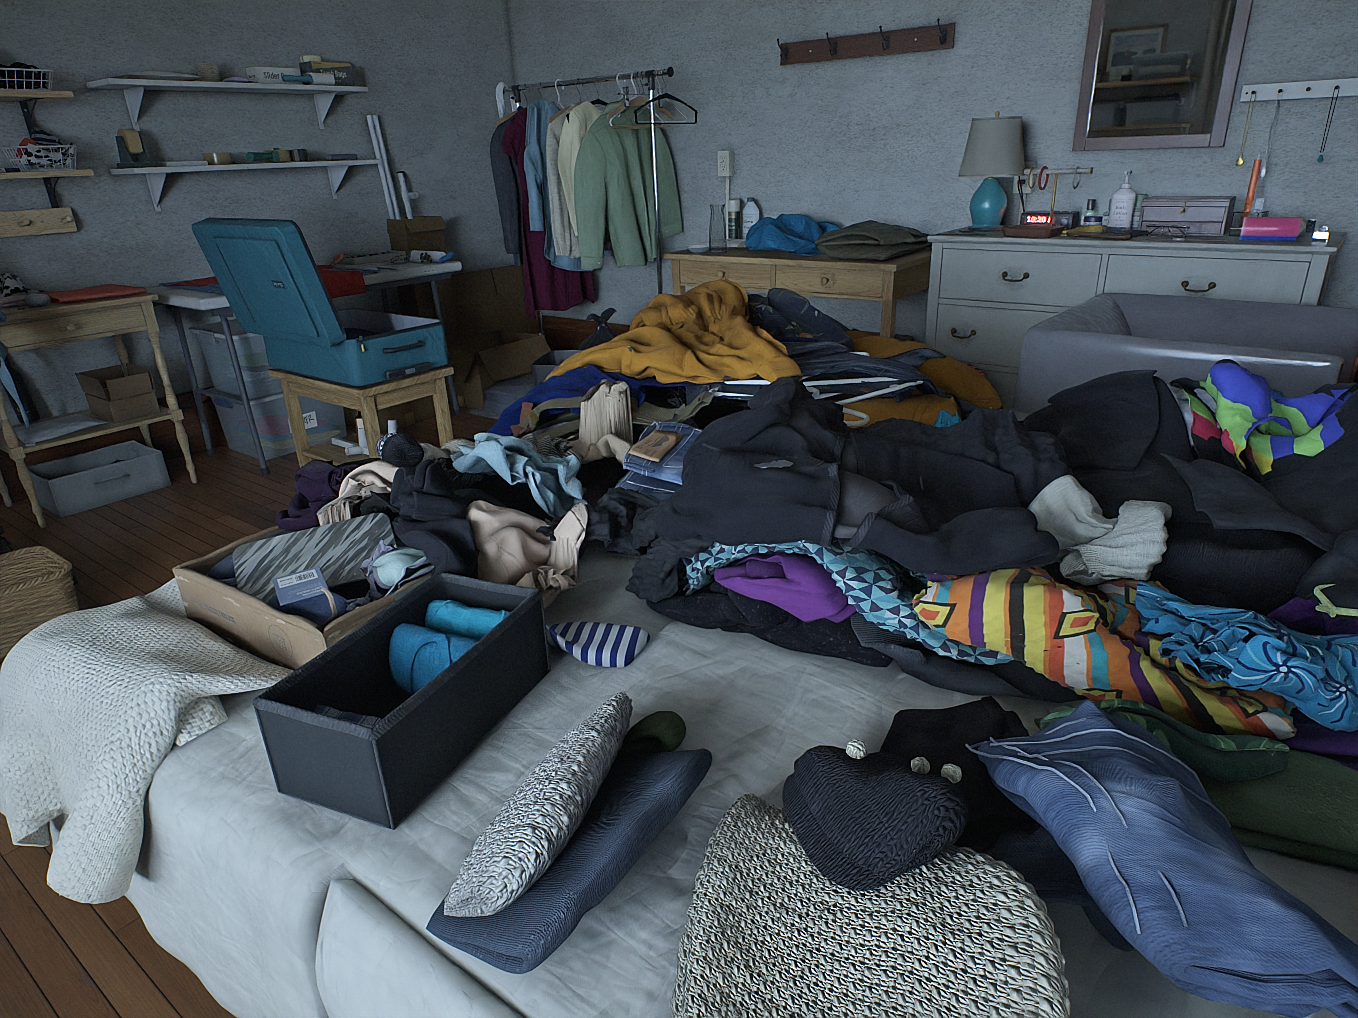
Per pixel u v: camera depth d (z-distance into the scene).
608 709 0.782
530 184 4.162
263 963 0.833
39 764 1.066
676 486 1.283
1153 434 1.341
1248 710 0.815
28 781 1.064
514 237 4.428
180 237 3.666
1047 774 0.615
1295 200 2.892
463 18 4.503
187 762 0.901
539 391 1.680
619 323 4.968
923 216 3.680
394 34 4.223
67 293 3.101
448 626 0.977
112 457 3.531
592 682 1.001
